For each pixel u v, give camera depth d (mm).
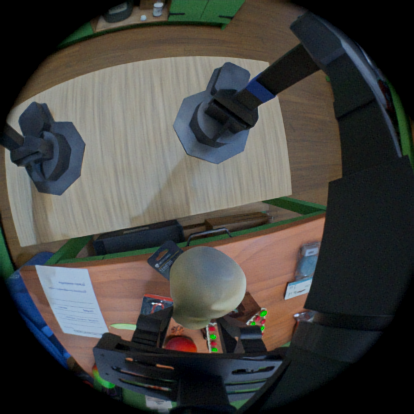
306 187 1417
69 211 446
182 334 404
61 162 371
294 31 86
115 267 341
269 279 439
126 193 485
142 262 354
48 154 319
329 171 1470
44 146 289
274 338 497
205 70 482
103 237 790
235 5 710
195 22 962
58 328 314
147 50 958
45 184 405
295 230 435
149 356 88
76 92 394
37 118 329
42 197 414
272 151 574
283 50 1196
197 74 479
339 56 70
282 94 1251
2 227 824
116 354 86
